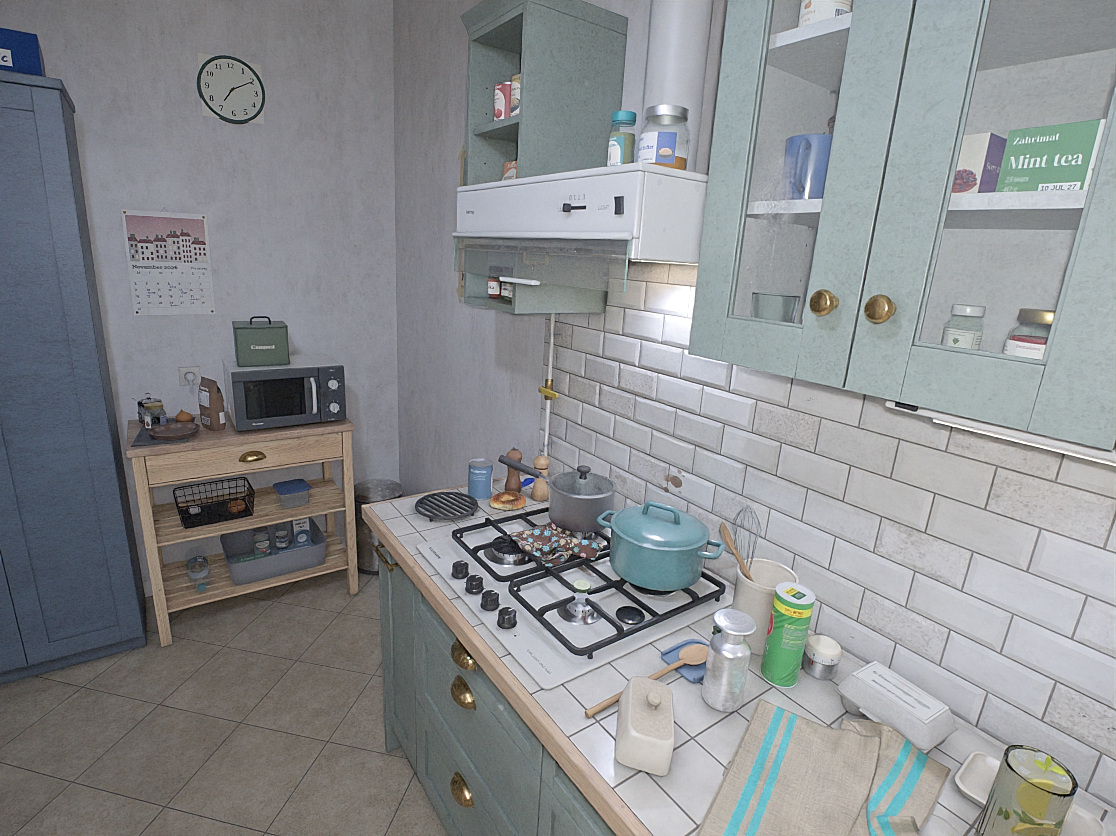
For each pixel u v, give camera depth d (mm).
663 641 1135
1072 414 557
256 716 1999
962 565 938
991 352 611
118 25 2081
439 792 1521
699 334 934
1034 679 869
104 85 2103
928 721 865
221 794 1703
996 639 907
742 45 810
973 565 925
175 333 2438
